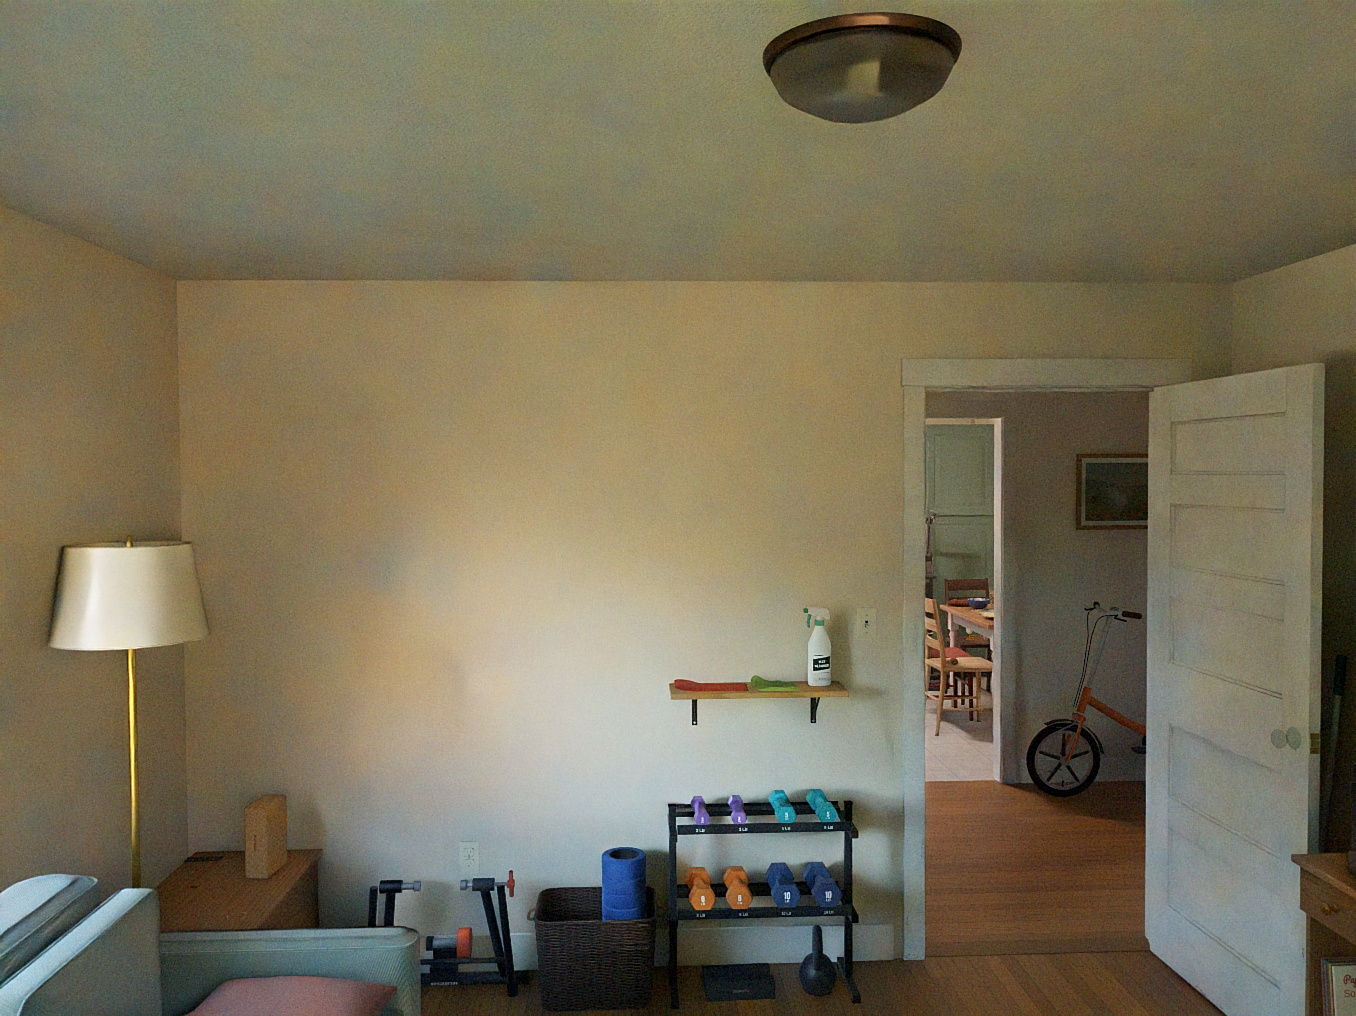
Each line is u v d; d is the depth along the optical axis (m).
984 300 3.841
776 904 3.584
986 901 4.410
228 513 3.736
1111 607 5.711
